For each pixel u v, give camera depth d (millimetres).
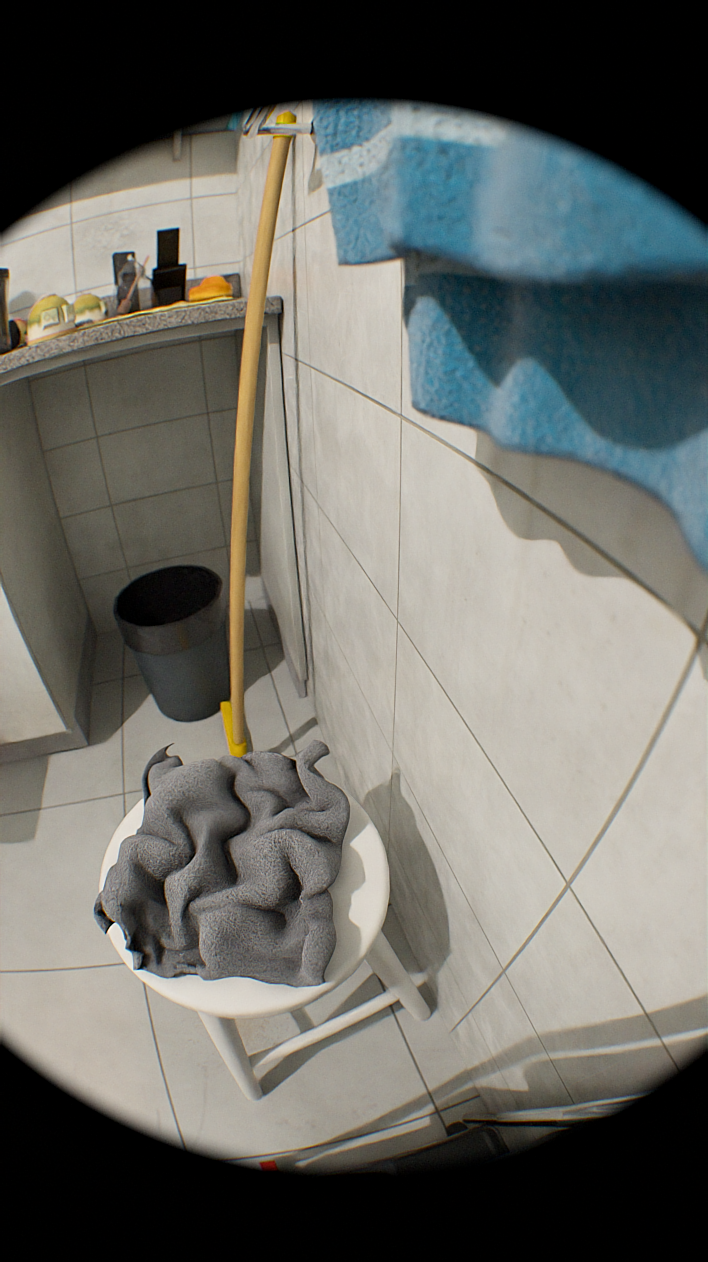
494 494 296
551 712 287
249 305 574
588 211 62
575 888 286
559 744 284
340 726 950
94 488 1255
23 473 969
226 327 708
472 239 105
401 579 482
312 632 1021
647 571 193
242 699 955
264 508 1175
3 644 862
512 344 151
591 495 216
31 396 1032
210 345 1144
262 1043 651
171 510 1374
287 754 1150
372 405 449
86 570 1380
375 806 810
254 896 399
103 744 1163
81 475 1220
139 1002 688
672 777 196
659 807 206
